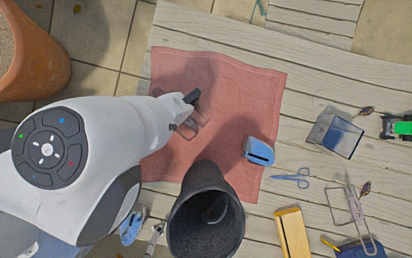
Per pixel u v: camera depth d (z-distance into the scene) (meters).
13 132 0.264
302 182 0.597
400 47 1.325
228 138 0.581
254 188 0.591
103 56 1.259
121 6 1.251
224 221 0.396
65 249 0.754
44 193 0.203
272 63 0.579
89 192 0.217
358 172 0.602
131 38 1.260
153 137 0.293
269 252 0.603
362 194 0.600
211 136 0.580
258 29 0.574
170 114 0.366
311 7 0.832
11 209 0.248
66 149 0.186
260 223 0.598
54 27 1.241
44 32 1.038
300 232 0.574
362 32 1.313
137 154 0.258
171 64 0.568
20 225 0.711
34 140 0.189
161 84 0.567
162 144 0.334
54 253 0.753
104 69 1.263
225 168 0.586
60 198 0.206
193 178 0.406
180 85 0.571
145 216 0.587
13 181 0.242
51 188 0.190
